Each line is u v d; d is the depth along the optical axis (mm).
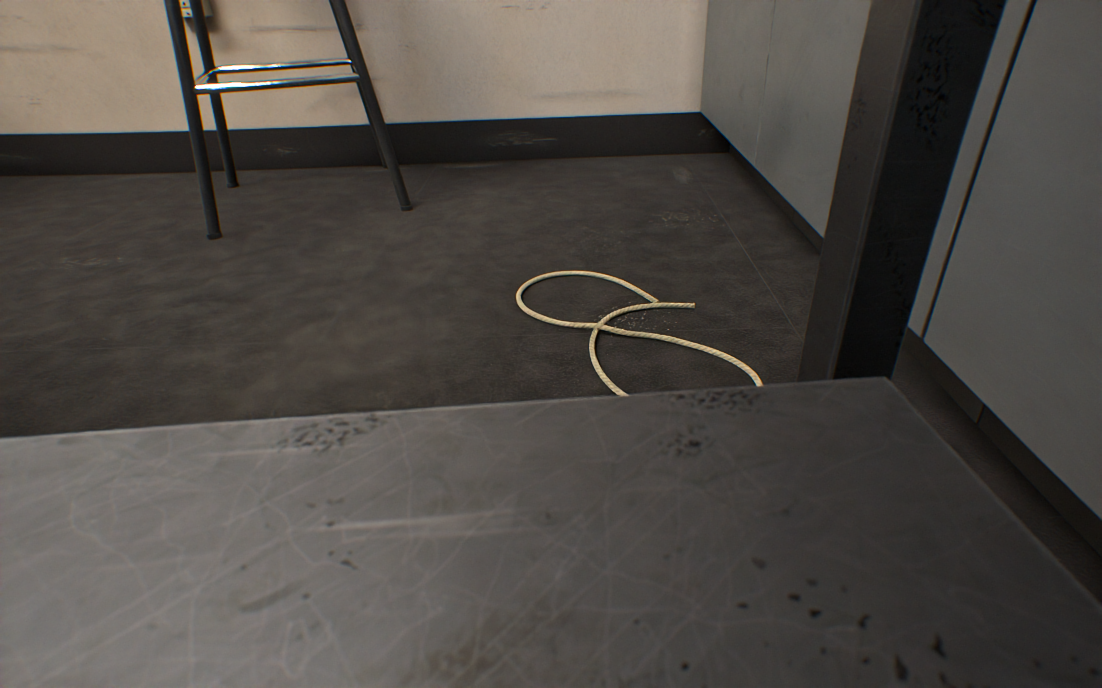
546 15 1370
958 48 200
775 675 77
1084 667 77
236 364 756
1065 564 467
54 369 762
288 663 81
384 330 815
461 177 1421
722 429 118
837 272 252
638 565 92
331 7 1284
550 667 79
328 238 1116
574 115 1482
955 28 197
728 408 123
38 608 90
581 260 987
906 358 712
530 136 1504
